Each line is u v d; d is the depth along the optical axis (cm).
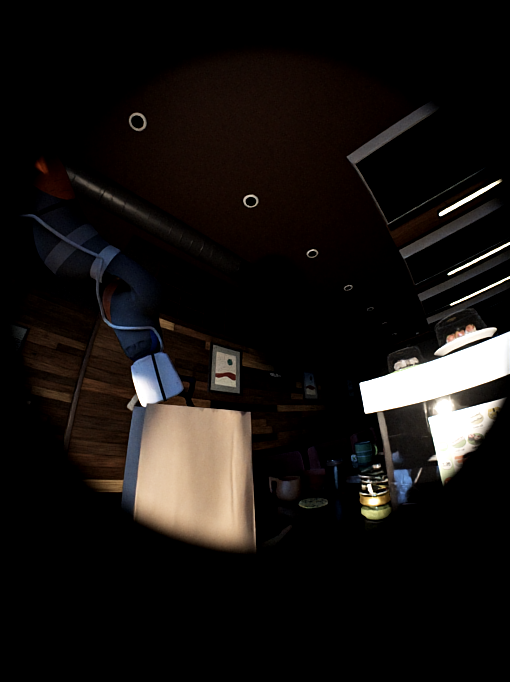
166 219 196.9
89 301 263.3
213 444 22.2
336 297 380.1
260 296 365.6
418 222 234.9
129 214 175.8
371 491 34.5
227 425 24.8
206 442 21.8
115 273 39.1
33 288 207.1
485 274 287.6
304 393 346.4
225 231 246.3
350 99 130.8
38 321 200.3
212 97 129.0
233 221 235.0
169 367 44.0
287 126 151.8
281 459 85.0
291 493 51.2
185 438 20.5
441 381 32.0
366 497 34.9
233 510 19.0
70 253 33.5
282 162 179.7
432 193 170.5
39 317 202.8
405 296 391.4
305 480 59.4
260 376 295.4
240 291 344.1
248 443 25.5
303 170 186.7
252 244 266.2
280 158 176.3
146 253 240.7
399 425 35.5
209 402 220.4
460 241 223.8
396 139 132.4
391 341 622.0
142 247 239.4
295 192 207.2
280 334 364.8
